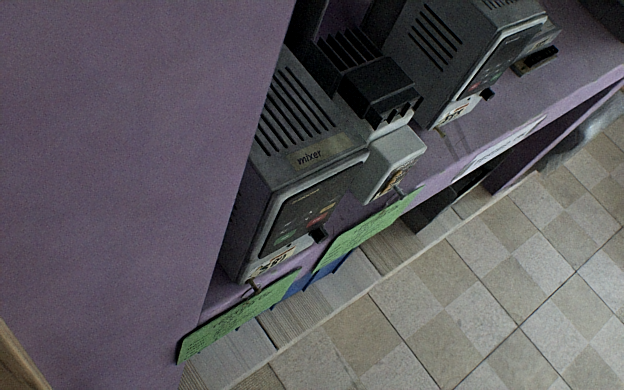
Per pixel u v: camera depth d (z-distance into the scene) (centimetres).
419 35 54.3
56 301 22.1
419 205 118.6
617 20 83.5
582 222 159.1
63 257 19.3
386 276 120.9
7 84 11.4
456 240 140.9
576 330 137.2
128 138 15.8
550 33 71.6
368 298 123.9
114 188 17.7
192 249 27.3
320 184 32.9
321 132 34.1
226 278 43.7
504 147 71.2
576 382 129.0
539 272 143.8
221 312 44.6
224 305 43.1
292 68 36.4
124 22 12.1
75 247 19.3
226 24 14.4
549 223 154.7
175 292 31.6
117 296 26.0
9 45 10.7
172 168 19.0
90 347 30.0
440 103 55.7
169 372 52.1
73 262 20.2
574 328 137.4
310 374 110.5
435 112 56.8
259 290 42.2
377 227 57.2
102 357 33.1
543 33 71.1
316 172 32.4
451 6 49.7
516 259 143.7
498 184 135.8
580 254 151.9
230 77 16.6
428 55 55.0
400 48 57.0
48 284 20.4
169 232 23.6
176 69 14.6
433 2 51.2
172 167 19.0
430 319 125.9
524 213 153.8
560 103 71.5
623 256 156.7
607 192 169.9
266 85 18.4
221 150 20.3
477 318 130.0
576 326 137.9
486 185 139.1
